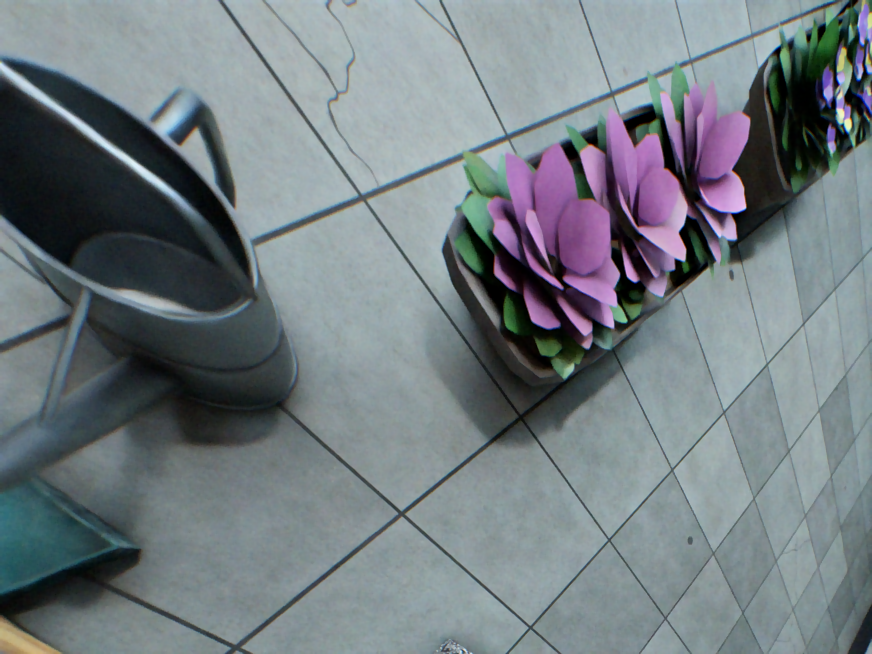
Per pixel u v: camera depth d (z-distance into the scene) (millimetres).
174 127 281
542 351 472
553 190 411
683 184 625
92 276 358
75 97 256
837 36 671
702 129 534
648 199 509
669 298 623
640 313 618
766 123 705
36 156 281
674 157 551
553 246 450
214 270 406
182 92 285
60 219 324
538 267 415
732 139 551
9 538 357
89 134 220
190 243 381
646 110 532
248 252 310
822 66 692
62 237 333
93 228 349
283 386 448
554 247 451
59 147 283
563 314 486
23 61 235
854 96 780
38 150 279
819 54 677
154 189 239
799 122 730
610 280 483
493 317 451
